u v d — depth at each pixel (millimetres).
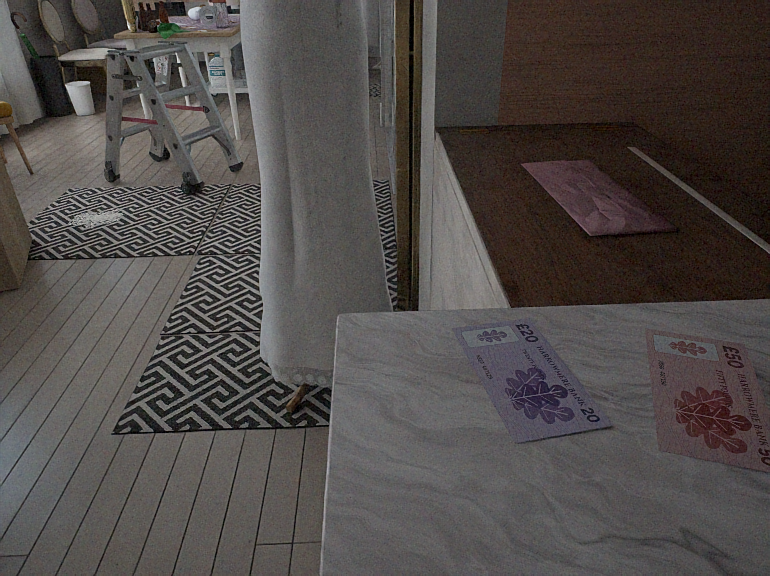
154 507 1486
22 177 3702
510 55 1187
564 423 400
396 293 2374
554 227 798
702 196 883
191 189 3339
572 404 417
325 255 1548
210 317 2242
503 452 379
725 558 312
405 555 316
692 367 451
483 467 369
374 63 7158
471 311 526
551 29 1165
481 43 1173
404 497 349
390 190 3400
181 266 2621
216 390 1868
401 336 494
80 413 1794
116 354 2054
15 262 2460
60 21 5202
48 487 1547
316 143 1418
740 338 484
